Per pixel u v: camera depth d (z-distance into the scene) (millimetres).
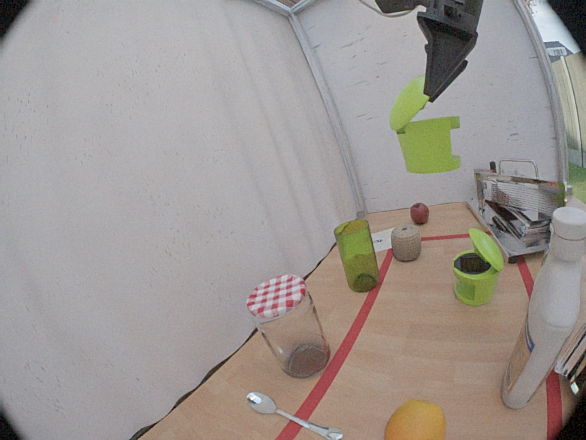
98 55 211
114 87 244
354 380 250
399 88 597
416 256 452
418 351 247
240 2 469
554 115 274
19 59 96
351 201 855
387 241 592
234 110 451
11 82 98
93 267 230
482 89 425
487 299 247
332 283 509
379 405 199
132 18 241
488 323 217
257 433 208
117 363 221
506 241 311
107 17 200
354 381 248
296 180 591
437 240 486
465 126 521
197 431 220
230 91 444
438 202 684
